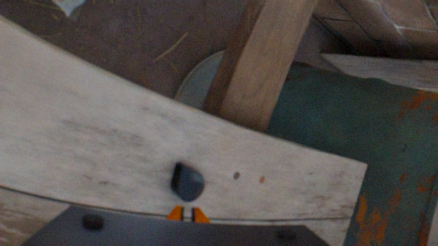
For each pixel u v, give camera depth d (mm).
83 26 625
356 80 905
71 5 505
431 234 603
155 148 232
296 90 848
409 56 1712
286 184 404
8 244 99
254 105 393
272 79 420
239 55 369
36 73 136
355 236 623
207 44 1038
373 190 628
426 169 623
